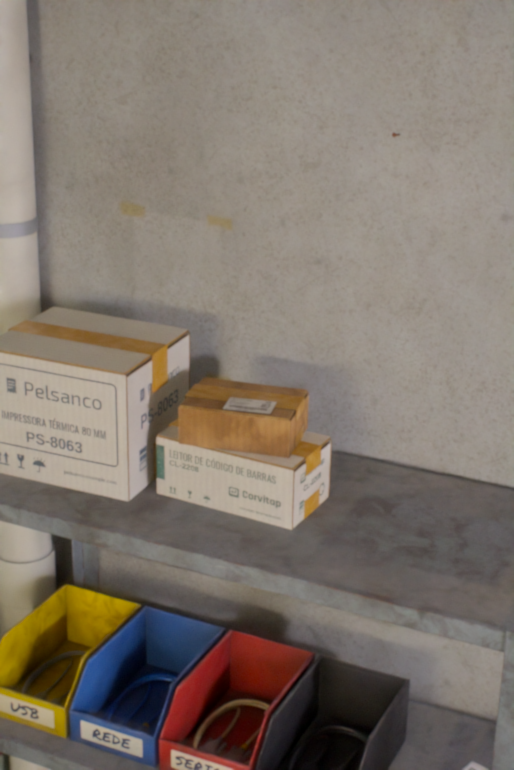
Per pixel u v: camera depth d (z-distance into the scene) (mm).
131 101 2051
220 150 2014
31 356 1896
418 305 1961
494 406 1964
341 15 1860
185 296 2131
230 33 1941
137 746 2014
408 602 1676
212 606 2327
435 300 1947
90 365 1866
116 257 2162
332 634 2236
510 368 1933
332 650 2247
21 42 2024
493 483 2009
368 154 1914
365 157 1917
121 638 2162
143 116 2051
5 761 2584
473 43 1794
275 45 1918
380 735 1946
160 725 2005
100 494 1934
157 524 1854
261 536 1828
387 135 1891
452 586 1714
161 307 2158
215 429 1854
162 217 2099
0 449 1980
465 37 1796
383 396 2038
